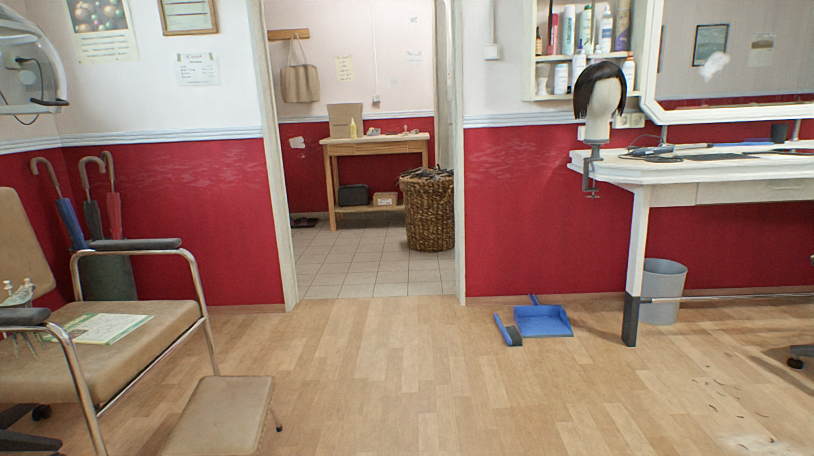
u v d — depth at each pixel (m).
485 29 2.028
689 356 1.842
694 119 2.003
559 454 1.372
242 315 2.404
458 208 2.275
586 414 1.538
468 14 2.013
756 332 1.997
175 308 1.421
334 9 3.825
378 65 3.941
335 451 1.427
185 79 2.111
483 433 1.473
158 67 2.100
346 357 1.956
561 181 2.209
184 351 2.069
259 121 2.158
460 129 2.142
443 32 4.457
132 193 2.266
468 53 2.057
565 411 1.557
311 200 4.282
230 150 2.198
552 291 2.367
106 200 2.279
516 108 2.119
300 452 1.430
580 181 2.207
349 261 3.154
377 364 1.892
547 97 1.936
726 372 1.728
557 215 2.256
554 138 2.153
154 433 1.547
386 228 3.941
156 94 2.133
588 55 1.963
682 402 1.574
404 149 3.727
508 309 2.326
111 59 2.093
